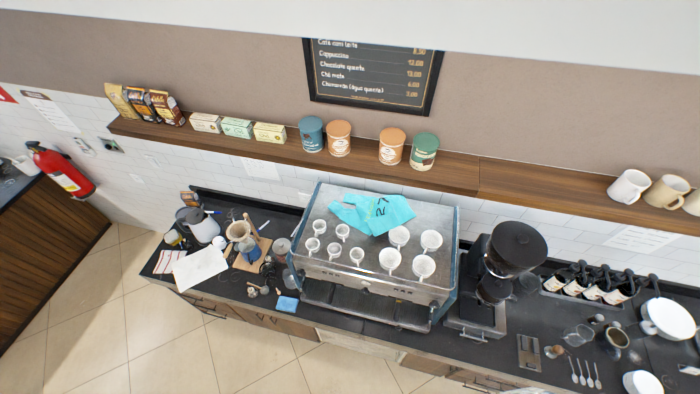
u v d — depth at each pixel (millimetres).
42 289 2557
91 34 1272
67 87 1594
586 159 1144
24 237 2371
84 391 2246
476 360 1476
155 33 1187
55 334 2496
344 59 1063
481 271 1338
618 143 1061
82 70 1461
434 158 1252
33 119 1940
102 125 1794
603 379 1413
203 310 2523
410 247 1343
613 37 253
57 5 369
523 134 1128
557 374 1431
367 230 1397
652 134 1005
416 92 1094
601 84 924
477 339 1478
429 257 1239
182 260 1838
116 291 2701
